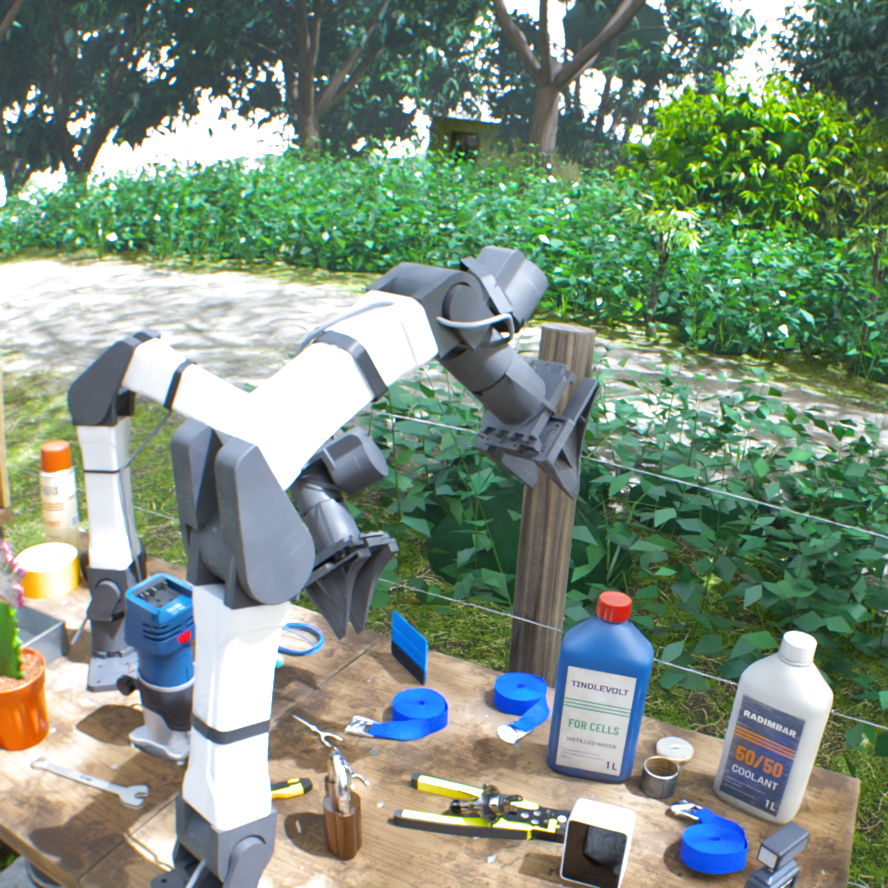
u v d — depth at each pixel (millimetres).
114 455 906
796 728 926
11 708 791
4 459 1352
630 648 935
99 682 969
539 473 1202
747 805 994
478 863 850
